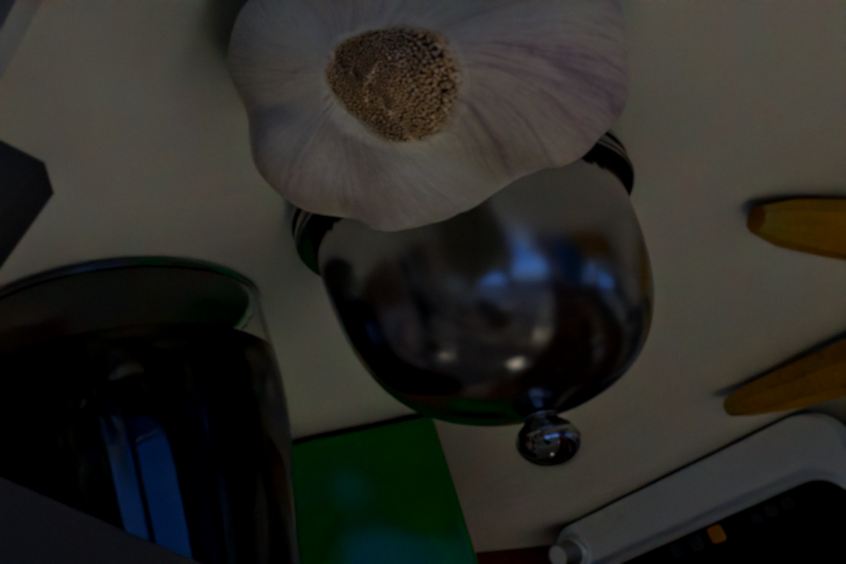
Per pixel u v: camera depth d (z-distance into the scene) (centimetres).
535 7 21.0
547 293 28.8
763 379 54.8
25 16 23.7
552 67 21.1
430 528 47.5
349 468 48.3
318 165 22.7
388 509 47.7
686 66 30.4
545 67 21.1
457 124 21.9
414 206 23.2
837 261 44.7
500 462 59.0
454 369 29.3
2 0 24.1
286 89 22.7
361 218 23.5
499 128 21.7
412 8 21.8
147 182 29.7
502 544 75.8
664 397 55.3
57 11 23.6
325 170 22.8
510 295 28.7
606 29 21.4
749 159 35.8
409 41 21.3
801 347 53.1
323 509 47.7
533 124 21.5
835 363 52.0
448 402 30.2
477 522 69.1
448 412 30.7
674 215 38.1
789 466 62.8
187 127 28.0
